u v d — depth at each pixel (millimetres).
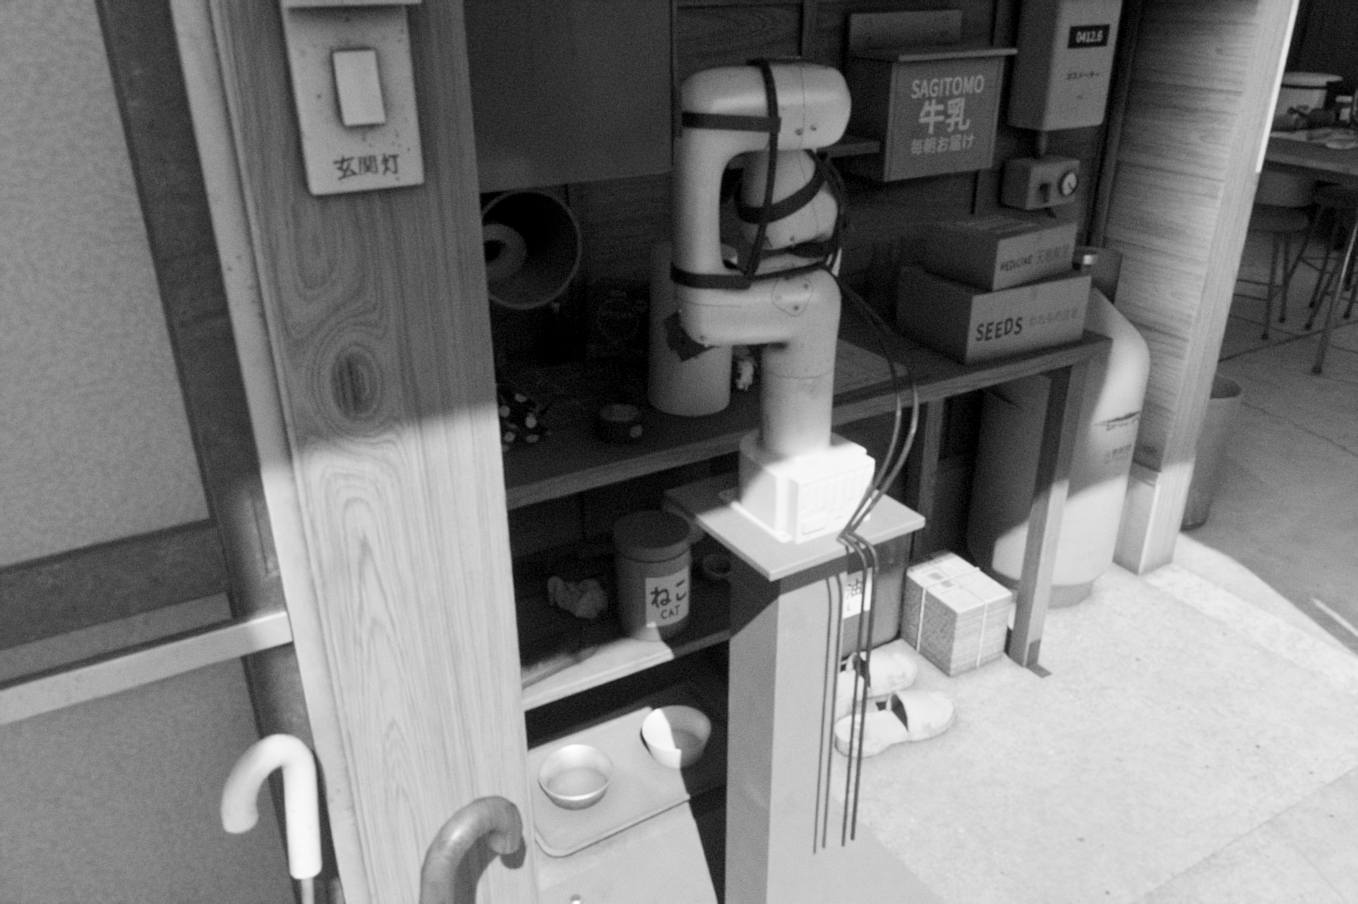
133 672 699
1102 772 1872
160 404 652
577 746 1874
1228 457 3027
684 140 1017
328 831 852
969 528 2404
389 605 767
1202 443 2535
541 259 866
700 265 1053
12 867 714
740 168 1767
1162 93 2150
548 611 1735
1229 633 2250
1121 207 2289
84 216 594
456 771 855
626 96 759
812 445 1162
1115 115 2242
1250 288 4528
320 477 704
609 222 1783
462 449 750
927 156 1893
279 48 598
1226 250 2162
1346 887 1641
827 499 1150
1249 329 4041
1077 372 1877
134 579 702
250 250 638
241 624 726
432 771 843
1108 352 1866
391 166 643
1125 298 2330
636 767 1883
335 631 753
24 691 668
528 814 913
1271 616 2307
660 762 1885
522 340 1782
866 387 1641
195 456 674
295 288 651
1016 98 2084
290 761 742
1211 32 2031
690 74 1752
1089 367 2072
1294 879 1656
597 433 1483
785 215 1151
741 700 1345
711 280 1059
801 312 1092
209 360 657
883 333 1889
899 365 1723
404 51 622
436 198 674
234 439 697
